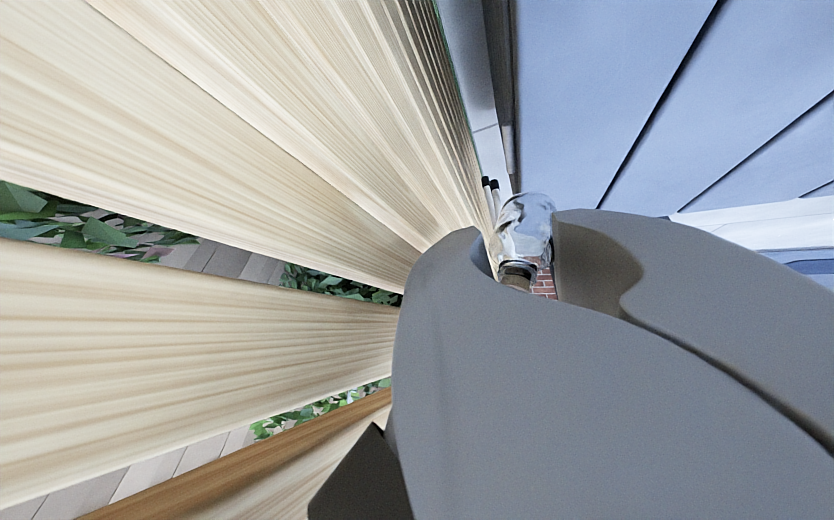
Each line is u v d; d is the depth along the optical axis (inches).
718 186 9.49
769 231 46.56
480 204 25.40
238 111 2.89
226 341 1.98
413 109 8.44
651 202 10.91
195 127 2.02
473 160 25.74
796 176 8.62
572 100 6.38
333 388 2.95
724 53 5.11
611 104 6.42
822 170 8.24
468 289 1.99
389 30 6.85
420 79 9.51
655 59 5.31
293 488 2.32
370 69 5.56
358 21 5.19
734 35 4.80
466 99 23.74
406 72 7.76
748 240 51.21
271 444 2.55
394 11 7.70
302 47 3.67
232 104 2.80
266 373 2.24
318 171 3.99
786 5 4.33
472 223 17.52
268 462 2.24
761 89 5.78
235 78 2.48
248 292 2.20
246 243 2.50
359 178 4.22
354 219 3.94
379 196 4.81
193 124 2.01
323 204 3.32
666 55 5.22
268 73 2.76
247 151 2.42
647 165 8.59
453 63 20.58
